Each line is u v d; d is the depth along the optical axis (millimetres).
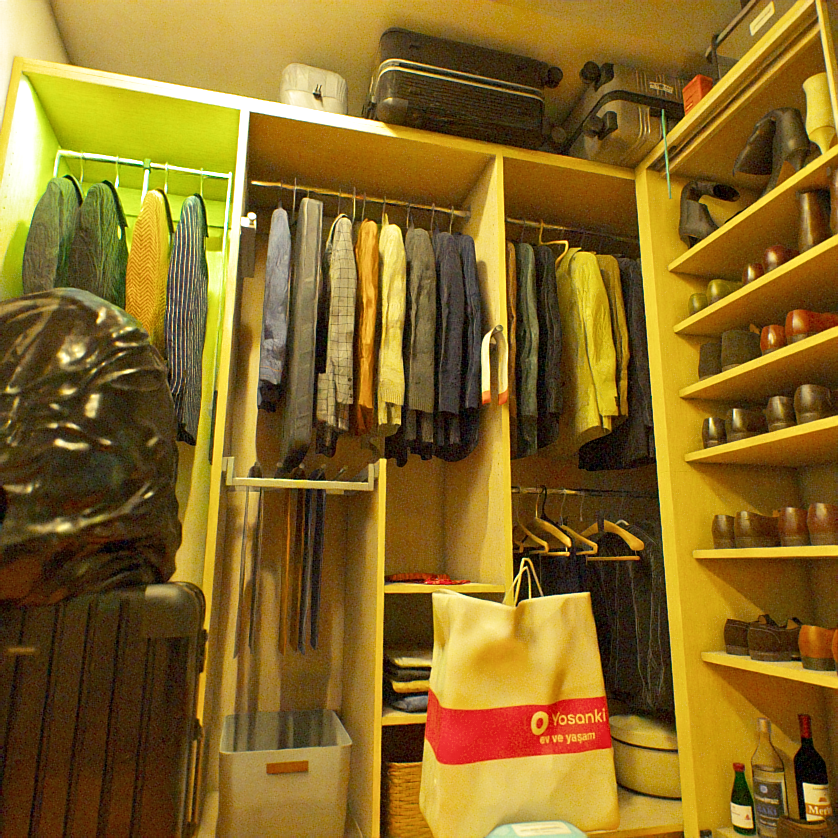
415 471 2359
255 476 1883
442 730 1312
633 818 1776
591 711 1407
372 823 1543
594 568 2325
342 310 1840
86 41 2090
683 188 2043
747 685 1816
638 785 1963
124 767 983
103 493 1041
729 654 1750
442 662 1417
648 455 2077
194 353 1970
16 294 1777
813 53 1640
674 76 2227
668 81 2099
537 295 2123
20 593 950
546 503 2469
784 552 1540
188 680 1048
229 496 2169
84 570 1023
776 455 1805
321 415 1803
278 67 2197
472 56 2013
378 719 1597
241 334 2298
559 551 2106
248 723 1950
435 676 1448
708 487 1922
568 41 2082
